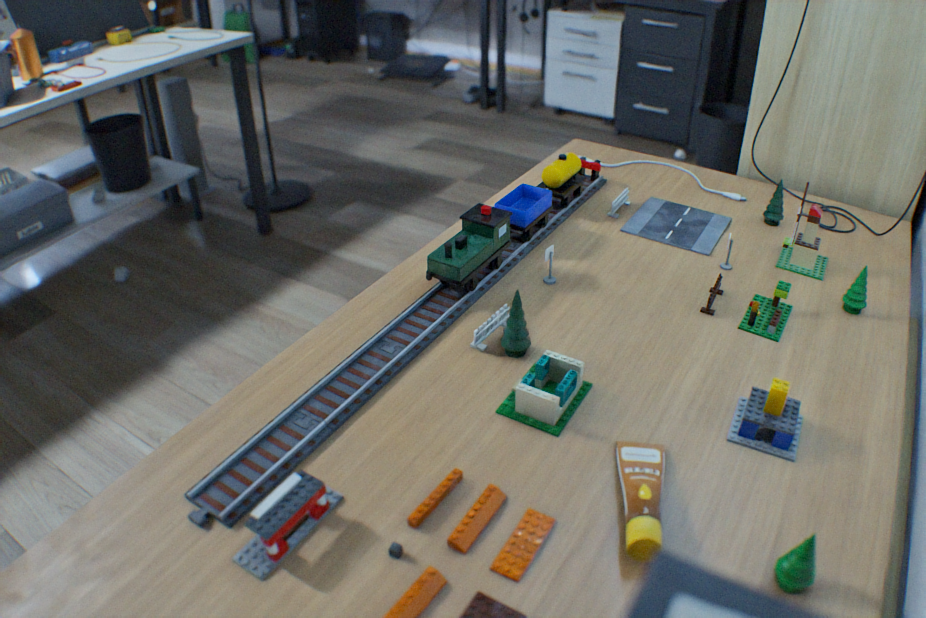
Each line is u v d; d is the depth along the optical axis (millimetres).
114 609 437
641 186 1041
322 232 2462
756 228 932
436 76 4234
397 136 3300
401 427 602
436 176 2887
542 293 785
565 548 496
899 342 710
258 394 635
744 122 2915
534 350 697
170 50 1903
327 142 3240
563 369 638
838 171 1014
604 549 495
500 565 480
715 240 892
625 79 3150
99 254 2339
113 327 1961
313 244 2387
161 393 1718
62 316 2007
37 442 1547
